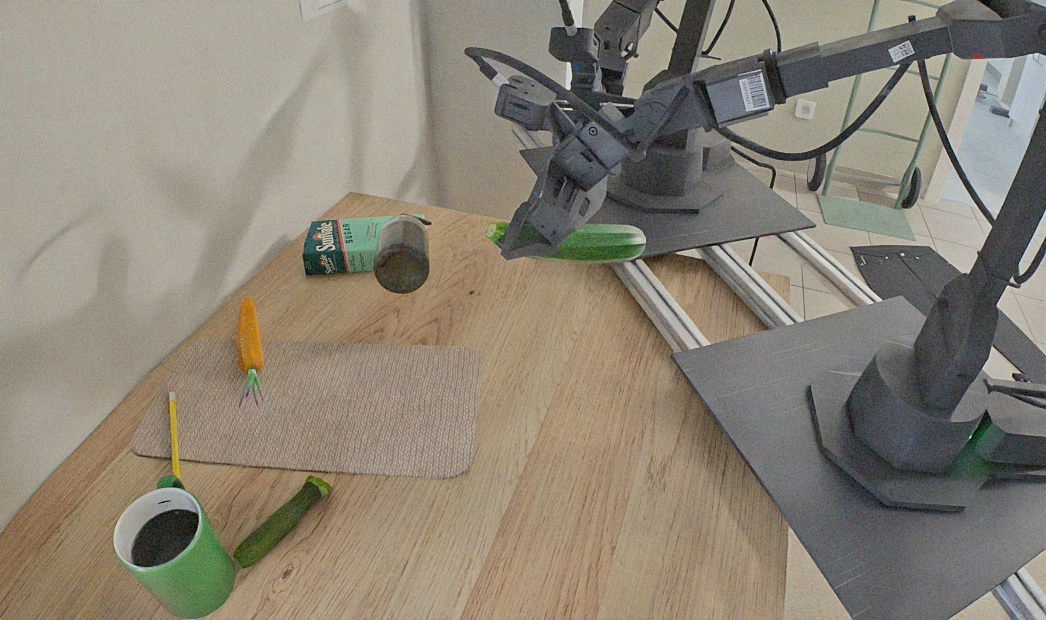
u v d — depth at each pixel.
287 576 0.513
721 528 0.559
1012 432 0.525
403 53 1.144
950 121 2.422
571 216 0.536
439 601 0.502
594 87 0.663
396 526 0.559
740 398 0.643
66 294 0.573
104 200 0.597
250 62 0.764
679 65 0.916
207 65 0.693
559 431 0.654
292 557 0.529
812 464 0.572
